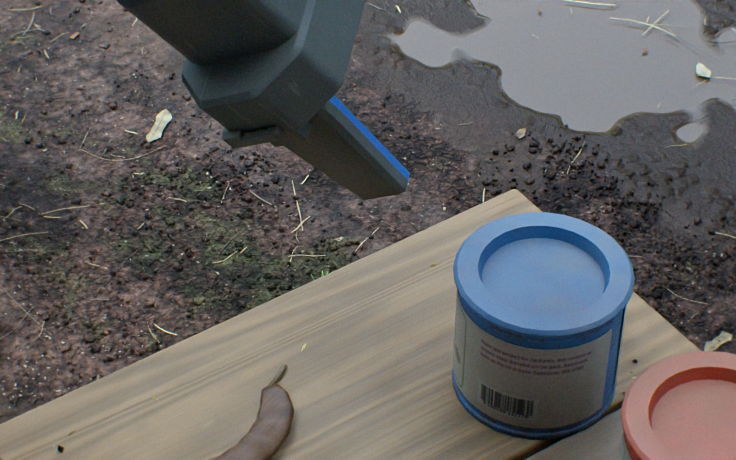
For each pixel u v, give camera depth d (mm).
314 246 2214
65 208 2259
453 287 972
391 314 957
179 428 898
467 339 879
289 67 618
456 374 908
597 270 884
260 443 881
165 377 922
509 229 896
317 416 904
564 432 894
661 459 790
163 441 891
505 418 890
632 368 930
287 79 620
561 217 903
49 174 2304
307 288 970
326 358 933
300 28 620
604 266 882
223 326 949
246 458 875
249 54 629
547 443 898
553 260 889
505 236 896
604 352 872
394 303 963
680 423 813
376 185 677
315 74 623
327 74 626
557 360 860
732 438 807
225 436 894
